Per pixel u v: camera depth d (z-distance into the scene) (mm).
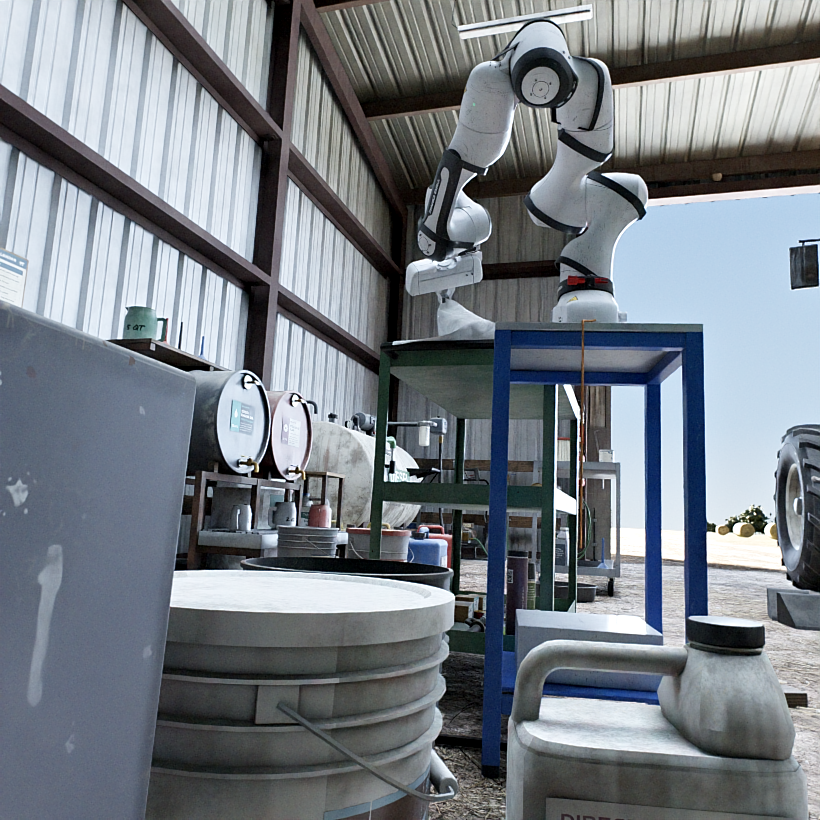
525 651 1286
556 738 580
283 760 456
